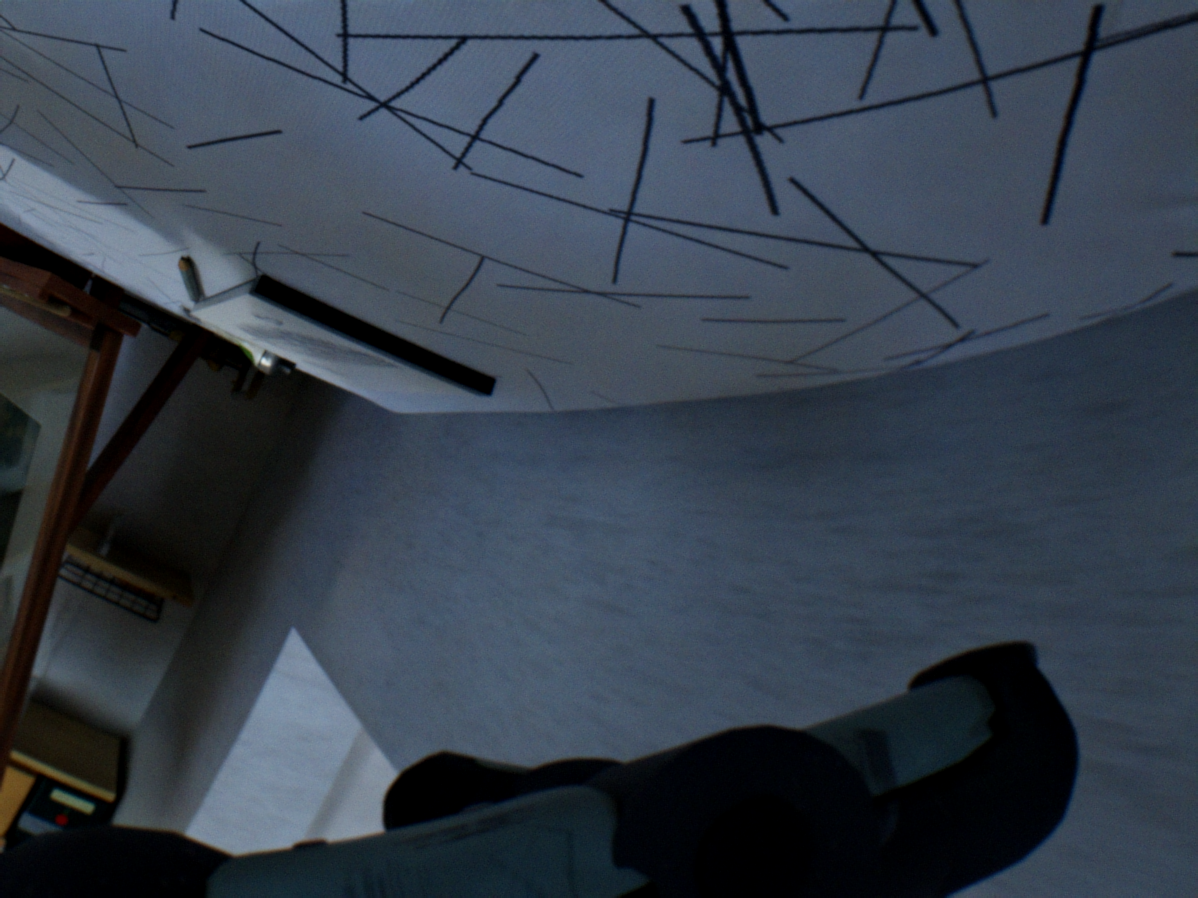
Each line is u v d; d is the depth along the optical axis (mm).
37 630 570
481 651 413
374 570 674
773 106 118
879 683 151
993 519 152
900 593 171
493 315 283
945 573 158
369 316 366
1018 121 90
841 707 158
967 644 130
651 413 407
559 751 278
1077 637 94
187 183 300
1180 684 56
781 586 230
